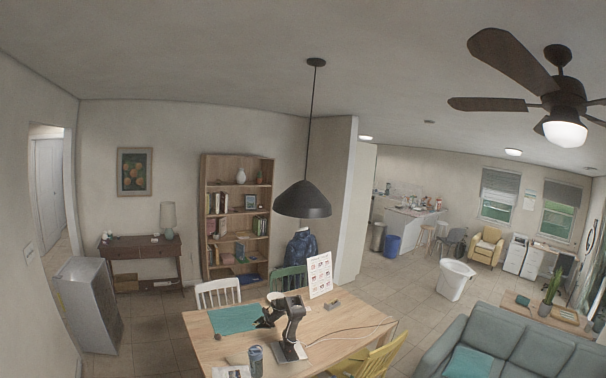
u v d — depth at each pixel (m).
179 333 1.986
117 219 2.231
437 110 1.886
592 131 0.766
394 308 2.933
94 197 2.003
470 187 5.083
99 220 2.074
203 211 2.687
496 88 0.980
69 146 1.599
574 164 2.026
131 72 1.241
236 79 1.690
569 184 2.820
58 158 3.085
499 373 1.089
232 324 1.432
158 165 2.478
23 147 0.689
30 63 0.516
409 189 6.624
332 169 3.270
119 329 1.648
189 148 2.682
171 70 1.349
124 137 2.144
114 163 2.119
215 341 1.230
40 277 0.819
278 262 3.797
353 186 3.286
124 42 0.773
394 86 1.498
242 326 1.432
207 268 2.731
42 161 2.224
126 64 1.070
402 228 4.820
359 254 3.666
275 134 3.361
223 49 1.082
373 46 0.944
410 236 5.037
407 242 5.005
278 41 0.998
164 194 2.584
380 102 2.048
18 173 0.650
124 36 0.713
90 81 1.201
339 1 0.620
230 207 3.092
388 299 3.169
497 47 0.339
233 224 3.215
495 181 4.483
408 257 4.770
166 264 2.706
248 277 3.307
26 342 0.413
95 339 1.219
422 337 2.273
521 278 3.406
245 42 1.006
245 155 3.155
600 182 1.864
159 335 1.851
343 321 1.612
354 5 0.632
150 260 2.560
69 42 0.551
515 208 4.062
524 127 1.476
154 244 2.302
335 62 1.231
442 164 5.732
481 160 4.797
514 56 0.340
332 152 3.261
